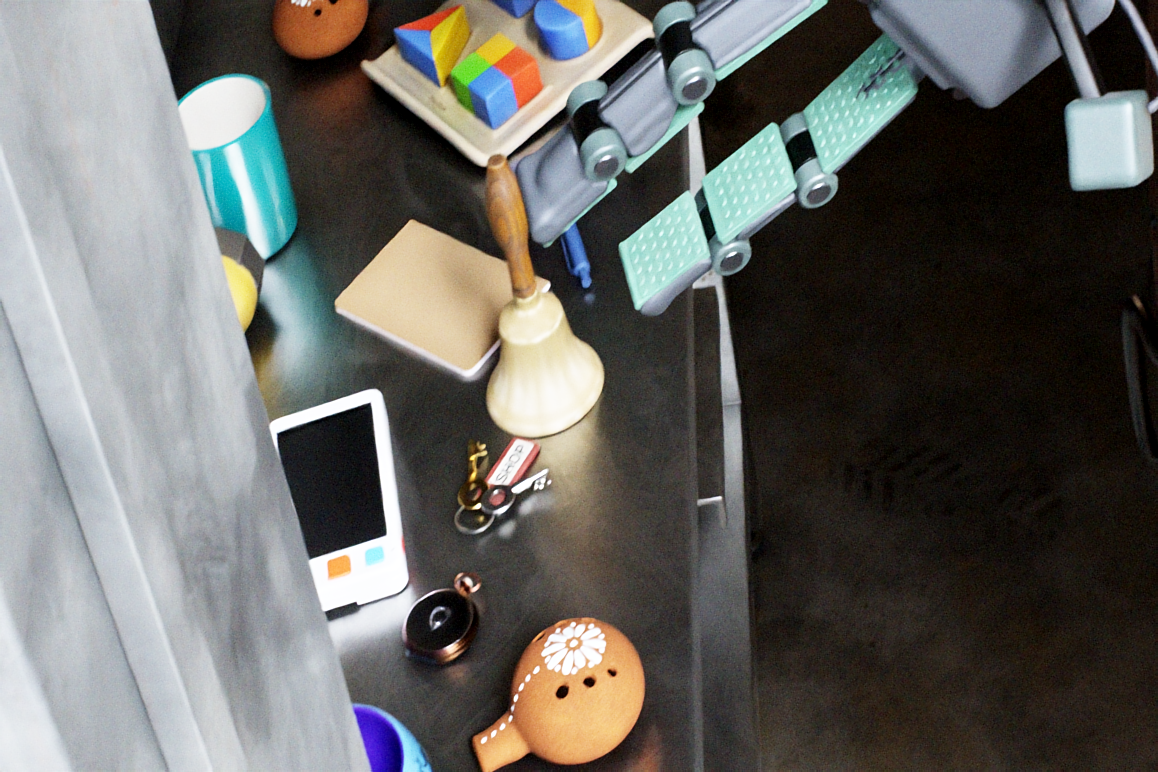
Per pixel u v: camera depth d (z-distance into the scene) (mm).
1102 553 2653
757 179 851
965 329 2947
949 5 763
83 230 577
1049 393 2842
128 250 611
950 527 2727
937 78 800
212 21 1983
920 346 2943
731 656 2380
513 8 1855
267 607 707
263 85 1722
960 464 2791
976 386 2875
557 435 1552
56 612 531
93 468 542
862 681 2599
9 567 506
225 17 1983
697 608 1460
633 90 793
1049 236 3033
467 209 1736
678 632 1415
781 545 2762
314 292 1706
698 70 778
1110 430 2780
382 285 1688
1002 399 2851
